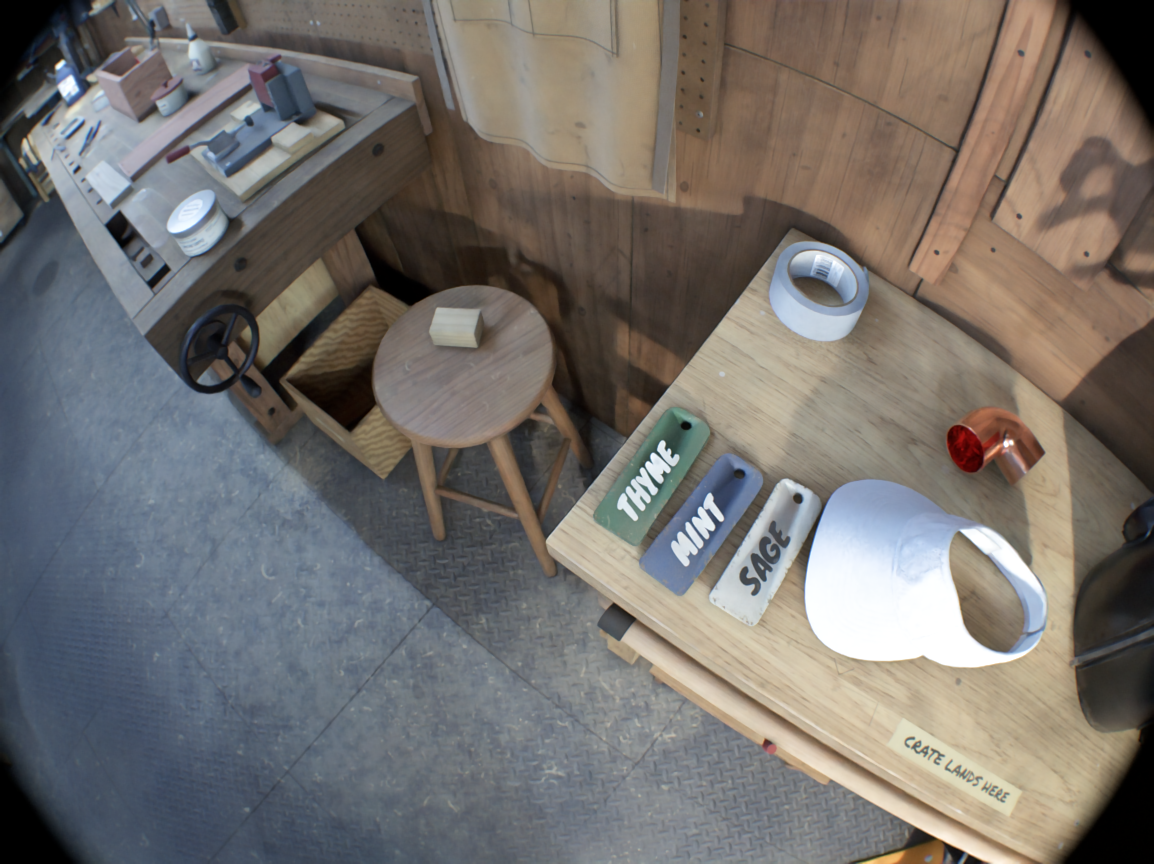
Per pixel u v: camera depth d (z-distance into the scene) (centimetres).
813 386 59.8
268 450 162.3
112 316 199.3
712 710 102.3
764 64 54.8
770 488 55.0
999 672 43.5
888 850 99.7
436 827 113.3
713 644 48.8
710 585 51.3
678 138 72.2
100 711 123.7
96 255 83.5
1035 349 54.9
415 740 123.8
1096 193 35.1
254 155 85.7
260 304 88.9
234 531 150.9
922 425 56.8
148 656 133.2
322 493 154.9
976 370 59.4
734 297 89.7
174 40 132.8
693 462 56.4
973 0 31.9
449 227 132.2
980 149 43.2
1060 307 48.3
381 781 118.9
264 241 82.6
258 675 131.5
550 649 133.0
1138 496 49.0
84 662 131.0
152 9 129.5
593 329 126.0
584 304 120.7
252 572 145.0
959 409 57.3
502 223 116.8
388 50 92.3
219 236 78.1
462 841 111.6
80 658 131.6
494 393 92.7
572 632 134.6
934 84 42.4
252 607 140.3
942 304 62.2
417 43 83.0
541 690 128.6
